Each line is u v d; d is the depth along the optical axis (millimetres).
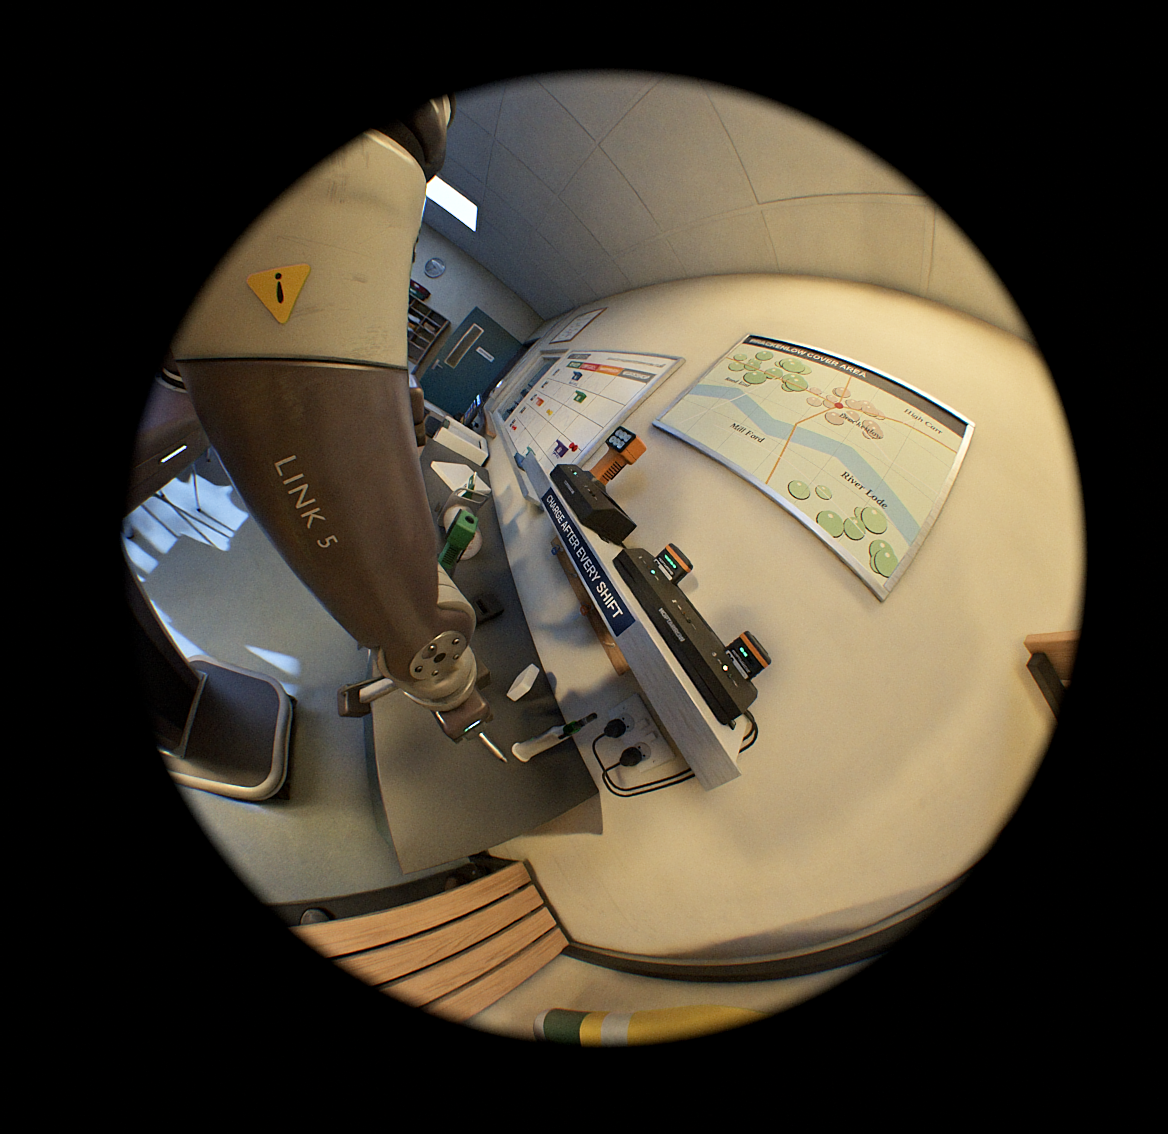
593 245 889
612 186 381
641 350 792
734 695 231
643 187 346
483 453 1315
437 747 269
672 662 267
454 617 108
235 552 377
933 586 165
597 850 332
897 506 222
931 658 143
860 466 274
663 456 567
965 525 129
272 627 459
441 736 289
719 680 242
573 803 337
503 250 1283
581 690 511
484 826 213
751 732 282
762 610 348
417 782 204
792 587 326
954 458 139
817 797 181
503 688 462
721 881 182
